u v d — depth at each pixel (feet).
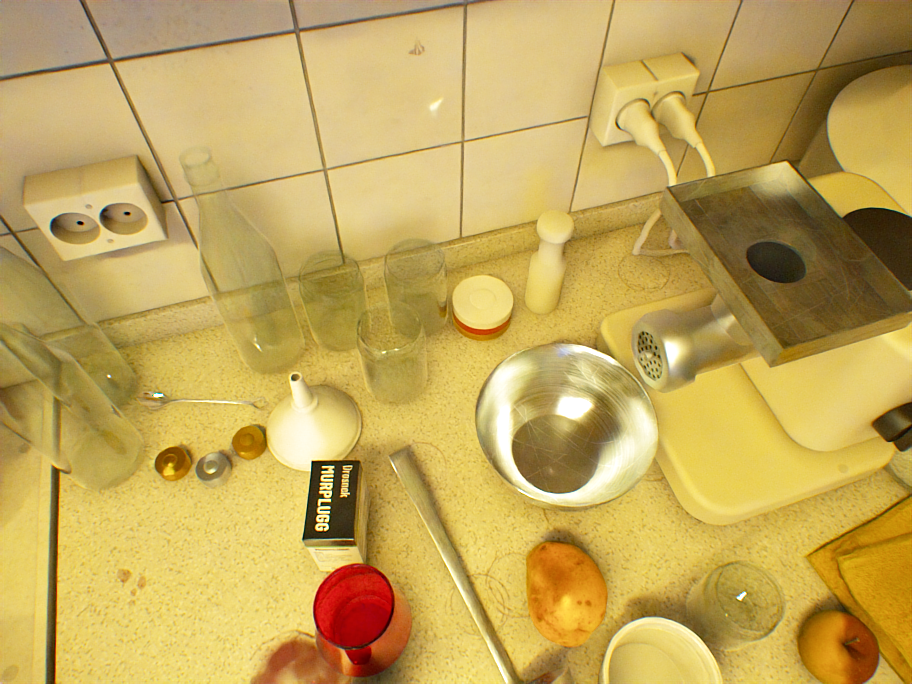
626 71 2.214
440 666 1.930
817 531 2.174
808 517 2.200
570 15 2.029
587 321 2.656
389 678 1.911
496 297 2.571
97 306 2.374
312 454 2.239
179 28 1.699
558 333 2.621
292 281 2.568
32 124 1.778
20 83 1.685
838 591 2.052
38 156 1.855
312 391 2.216
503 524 2.175
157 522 2.166
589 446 2.329
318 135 2.102
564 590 1.829
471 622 2.000
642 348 1.958
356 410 2.385
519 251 2.850
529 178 2.546
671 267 2.826
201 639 1.965
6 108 1.723
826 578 2.075
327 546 1.855
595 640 1.975
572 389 2.378
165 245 2.250
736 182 1.829
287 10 1.749
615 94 2.177
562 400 2.392
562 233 2.299
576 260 2.843
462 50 2.009
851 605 2.029
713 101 2.526
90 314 2.395
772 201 1.825
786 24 2.332
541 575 1.890
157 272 2.335
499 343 2.590
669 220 1.781
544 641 1.972
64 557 2.098
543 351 2.275
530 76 2.165
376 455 2.311
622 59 2.228
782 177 1.855
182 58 1.763
